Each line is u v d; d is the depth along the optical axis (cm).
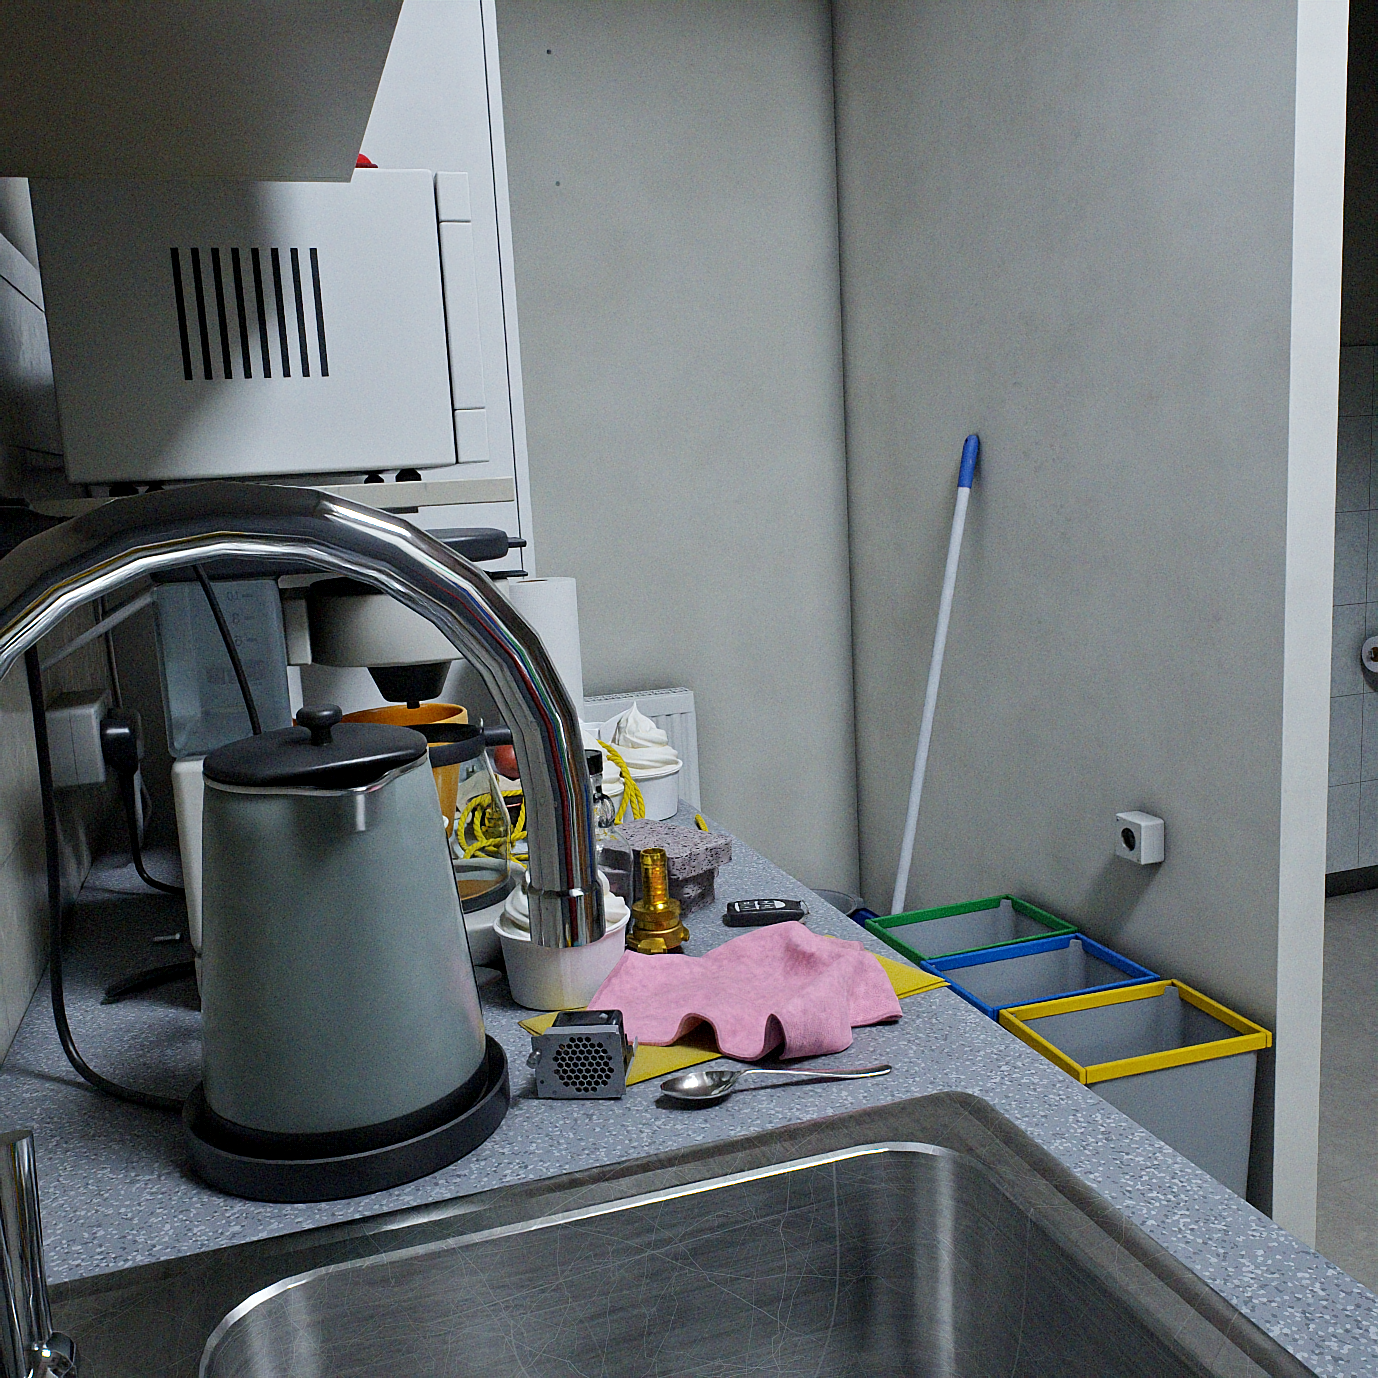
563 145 271.7
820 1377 68.6
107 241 107.1
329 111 85.9
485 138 172.1
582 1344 64.4
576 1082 76.9
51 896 80.5
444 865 71.5
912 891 290.6
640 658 292.3
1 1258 39.0
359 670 176.4
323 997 66.2
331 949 66.1
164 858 131.8
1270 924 184.0
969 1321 67.3
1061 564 223.6
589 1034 74.9
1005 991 221.0
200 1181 69.1
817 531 301.5
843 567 304.8
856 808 314.6
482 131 171.8
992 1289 65.4
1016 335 229.7
